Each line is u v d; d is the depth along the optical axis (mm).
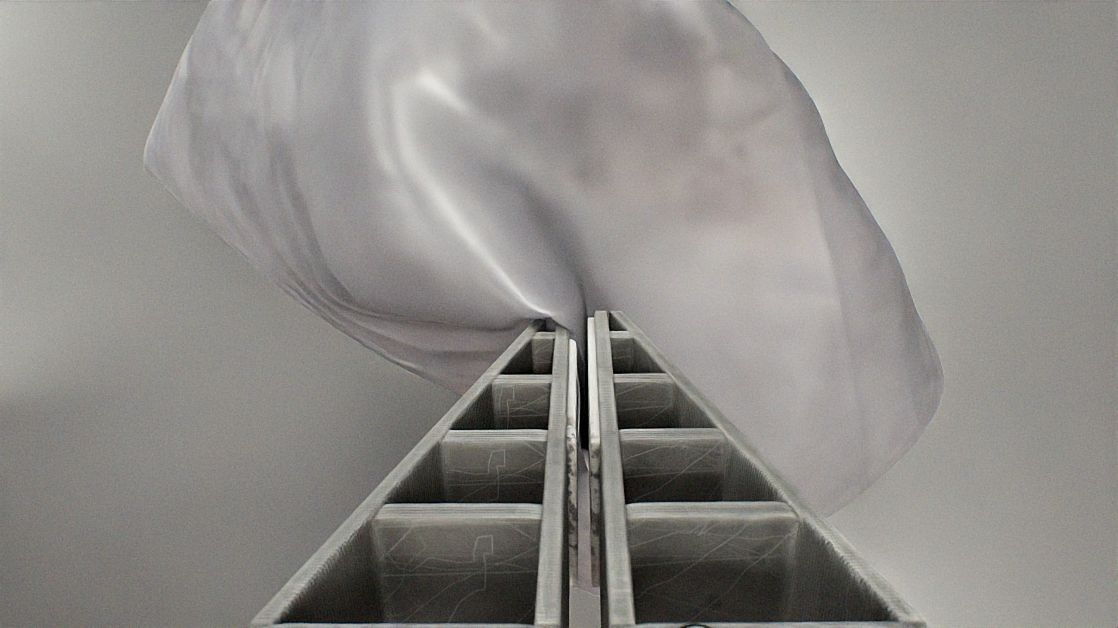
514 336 156
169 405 245
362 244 123
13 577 252
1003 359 231
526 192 124
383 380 241
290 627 60
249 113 162
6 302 246
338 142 125
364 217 122
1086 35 224
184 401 245
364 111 120
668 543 74
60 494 249
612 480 78
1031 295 230
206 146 182
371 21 121
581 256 129
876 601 62
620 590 63
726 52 115
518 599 77
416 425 242
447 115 120
